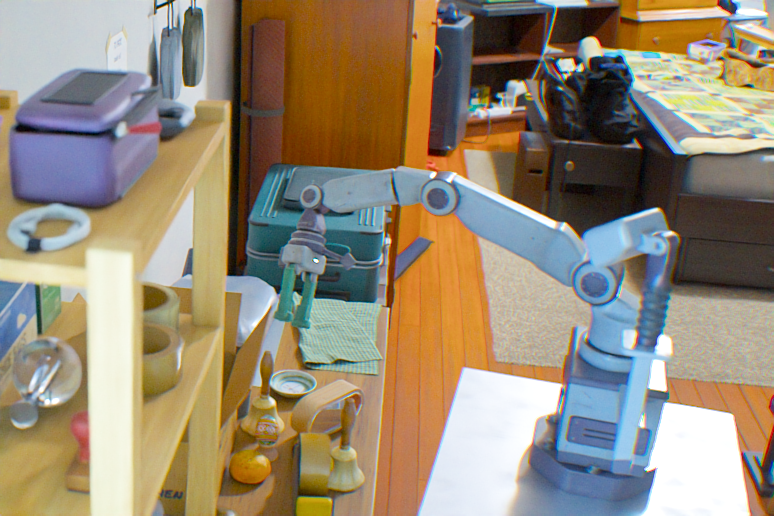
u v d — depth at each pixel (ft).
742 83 15.635
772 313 12.397
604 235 3.831
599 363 5.278
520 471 5.637
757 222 12.694
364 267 9.365
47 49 5.557
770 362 11.241
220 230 4.376
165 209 3.298
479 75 20.837
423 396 11.162
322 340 7.397
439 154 19.115
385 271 10.220
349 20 11.174
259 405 6.293
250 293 7.465
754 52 21.992
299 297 8.004
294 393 6.598
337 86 11.466
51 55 5.629
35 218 3.212
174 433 3.764
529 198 15.144
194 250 4.444
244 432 6.344
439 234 15.475
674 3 20.053
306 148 11.822
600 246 3.858
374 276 9.437
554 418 5.472
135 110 3.427
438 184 5.650
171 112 3.974
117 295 2.885
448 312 13.032
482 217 5.575
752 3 21.834
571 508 5.277
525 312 12.872
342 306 7.889
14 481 3.522
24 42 5.211
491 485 5.538
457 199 5.628
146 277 8.297
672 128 13.651
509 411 6.237
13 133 3.311
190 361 4.262
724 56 16.065
